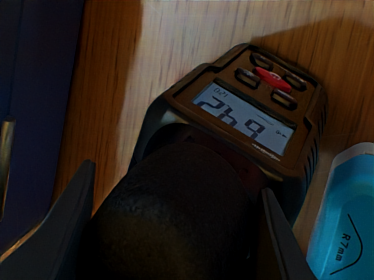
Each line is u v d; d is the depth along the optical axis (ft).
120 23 0.886
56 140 0.937
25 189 0.887
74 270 0.413
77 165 0.975
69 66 0.900
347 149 0.815
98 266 0.404
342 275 0.751
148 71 0.890
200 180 0.423
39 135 0.876
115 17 0.887
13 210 0.871
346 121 0.810
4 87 0.744
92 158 0.962
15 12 0.716
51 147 0.927
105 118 0.935
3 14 0.694
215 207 0.414
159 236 0.383
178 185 0.408
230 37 0.835
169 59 0.874
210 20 0.839
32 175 0.895
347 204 0.726
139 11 0.871
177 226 0.383
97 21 0.898
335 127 0.817
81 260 0.415
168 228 0.383
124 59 0.899
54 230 0.380
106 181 0.964
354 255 0.739
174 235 0.382
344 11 0.775
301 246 0.877
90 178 0.441
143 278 0.393
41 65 0.817
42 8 0.773
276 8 0.804
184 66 0.869
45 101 0.861
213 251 0.392
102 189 0.970
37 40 0.786
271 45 0.818
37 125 0.860
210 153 0.465
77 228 0.401
